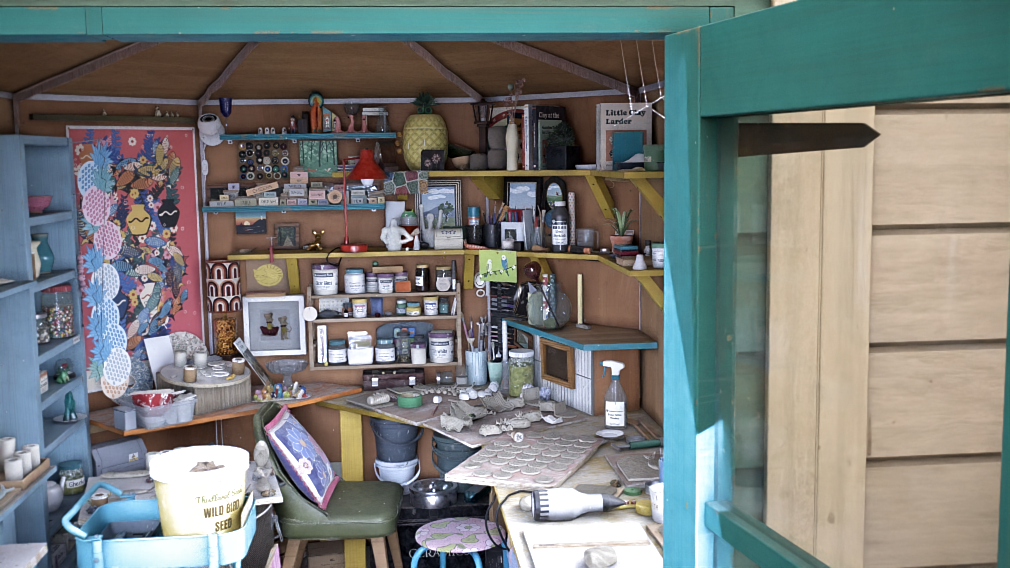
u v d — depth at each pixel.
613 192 4.206
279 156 4.512
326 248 4.564
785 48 0.786
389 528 3.833
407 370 4.625
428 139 4.363
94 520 2.990
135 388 4.254
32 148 3.841
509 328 4.600
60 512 3.718
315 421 4.671
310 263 4.590
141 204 4.284
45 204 3.728
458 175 4.305
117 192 4.198
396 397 4.326
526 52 3.779
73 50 3.443
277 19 0.967
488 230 4.449
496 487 3.199
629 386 4.113
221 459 3.066
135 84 4.075
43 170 3.854
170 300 4.417
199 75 4.147
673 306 0.998
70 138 3.871
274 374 4.629
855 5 0.700
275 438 3.811
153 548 2.796
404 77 4.312
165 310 4.401
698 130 0.931
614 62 3.614
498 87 4.393
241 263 4.560
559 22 0.993
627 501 3.009
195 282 4.507
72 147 3.892
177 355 4.251
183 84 4.212
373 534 3.814
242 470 2.906
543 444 3.575
